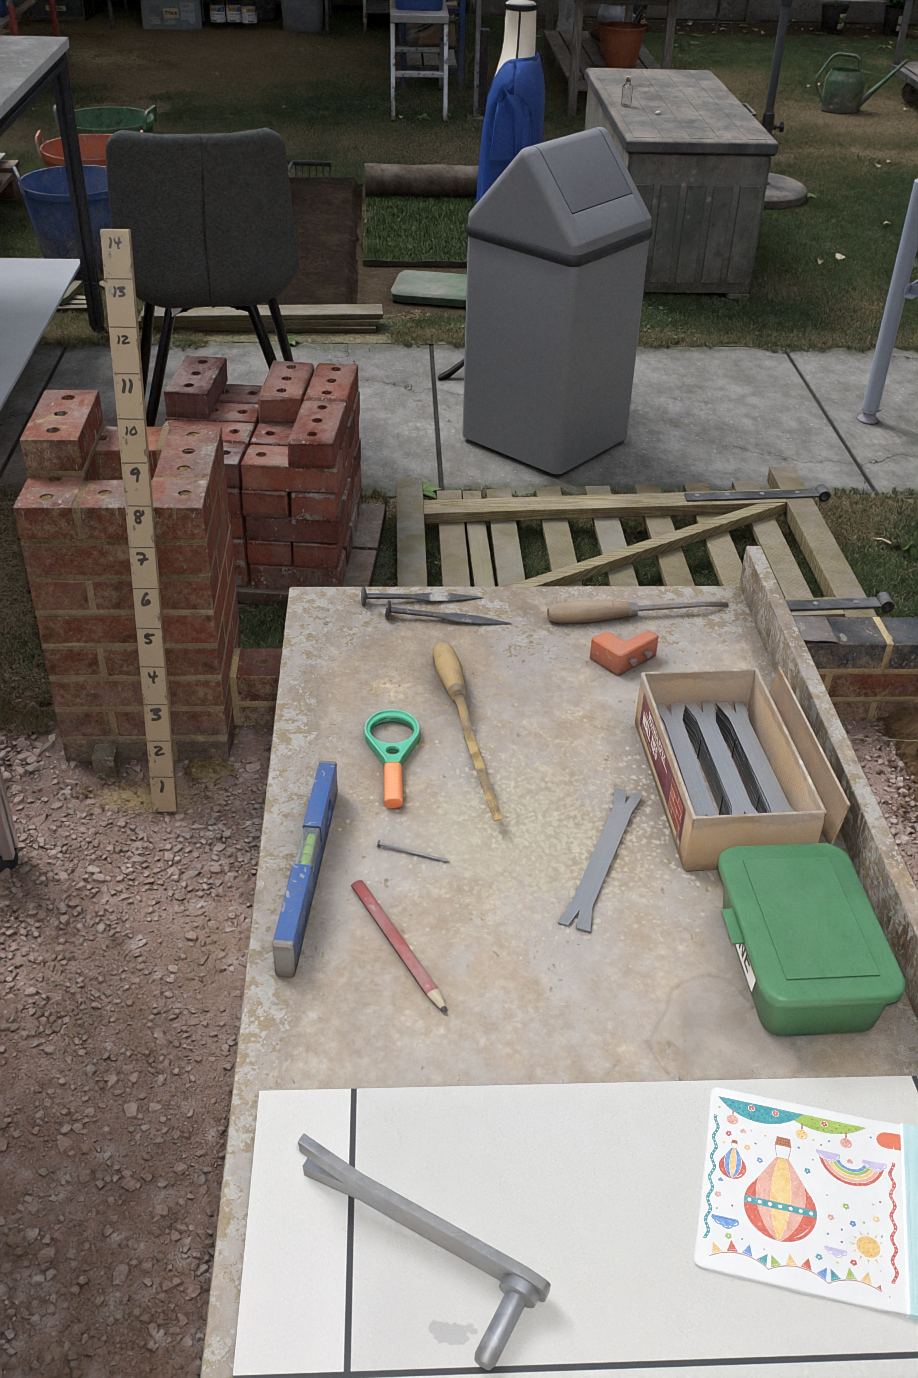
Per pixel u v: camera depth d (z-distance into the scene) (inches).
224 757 102.12
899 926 44.99
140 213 124.16
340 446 114.92
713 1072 41.67
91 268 166.67
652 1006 43.76
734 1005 43.90
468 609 63.14
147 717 93.75
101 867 92.52
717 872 49.01
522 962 45.16
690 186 178.96
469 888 47.97
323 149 247.31
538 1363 34.01
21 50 145.45
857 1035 43.02
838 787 48.79
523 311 134.45
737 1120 39.99
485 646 60.64
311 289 184.24
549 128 267.85
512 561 124.01
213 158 120.49
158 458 95.90
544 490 135.44
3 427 148.73
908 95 294.07
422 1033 42.58
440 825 50.67
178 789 99.34
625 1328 34.82
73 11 345.92
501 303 135.93
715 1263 36.23
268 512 114.63
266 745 104.01
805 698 55.08
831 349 174.76
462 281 188.28
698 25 368.23
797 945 42.71
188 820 96.66
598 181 130.54
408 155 247.25
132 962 85.48
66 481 91.10
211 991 83.71
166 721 93.96
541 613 63.04
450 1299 35.33
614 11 327.79
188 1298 67.35
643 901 47.66
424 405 156.78
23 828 95.30
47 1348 65.18
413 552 123.19
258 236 127.62
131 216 124.67
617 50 271.99
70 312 176.84
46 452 90.37
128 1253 69.34
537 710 56.79
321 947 45.45
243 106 273.32
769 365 169.76
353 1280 35.68
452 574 122.22
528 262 131.17
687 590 65.11
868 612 114.14
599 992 44.18
